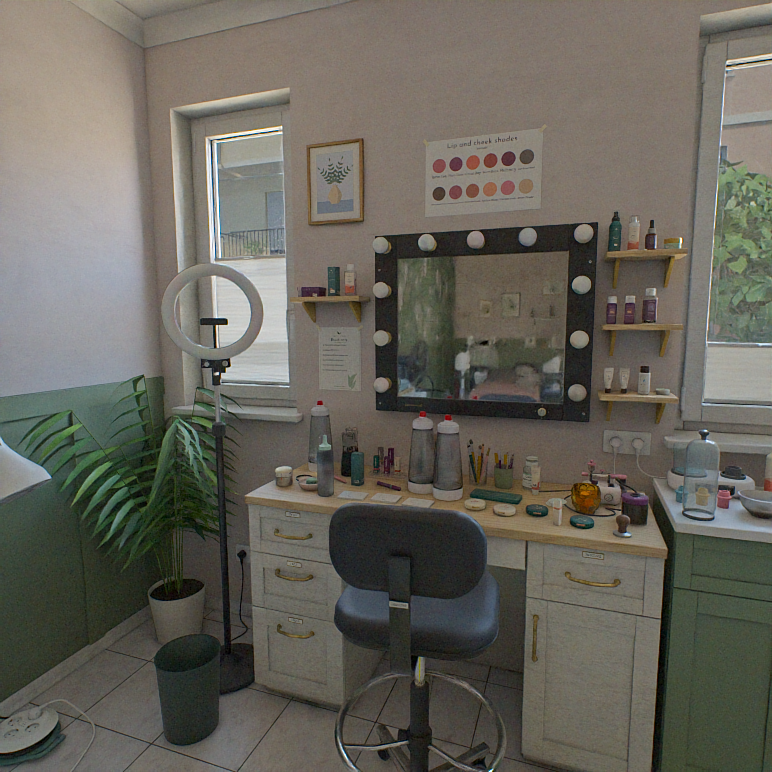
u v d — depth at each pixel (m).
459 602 1.264
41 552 1.941
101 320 2.149
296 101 2.091
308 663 1.807
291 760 1.638
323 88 2.047
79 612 2.104
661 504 1.628
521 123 1.820
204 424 2.153
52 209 1.931
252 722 1.794
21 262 1.831
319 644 1.783
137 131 2.287
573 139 1.771
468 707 1.862
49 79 1.902
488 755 1.654
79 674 2.043
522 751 1.573
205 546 2.510
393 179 1.995
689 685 1.430
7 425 1.807
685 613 1.412
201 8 2.115
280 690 1.934
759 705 1.383
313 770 1.601
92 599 2.148
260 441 2.335
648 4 1.654
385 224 2.026
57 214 1.951
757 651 1.370
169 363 2.456
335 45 2.011
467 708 1.857
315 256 2.141
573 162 1.779
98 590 2.174
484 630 1.165
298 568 1.768
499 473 1.845
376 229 2.041
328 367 2.178
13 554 1.843
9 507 1.824
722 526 1.349
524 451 1.947
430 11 1.879
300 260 2.166
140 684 1.985
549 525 1.514
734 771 1.423
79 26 2.006
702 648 1.414
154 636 2.290
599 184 1.760
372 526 1.095
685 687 1.434
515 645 2.045
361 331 2.111
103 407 2.175
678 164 1.677
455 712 1.838
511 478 1.850
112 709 1.857
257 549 1.816
